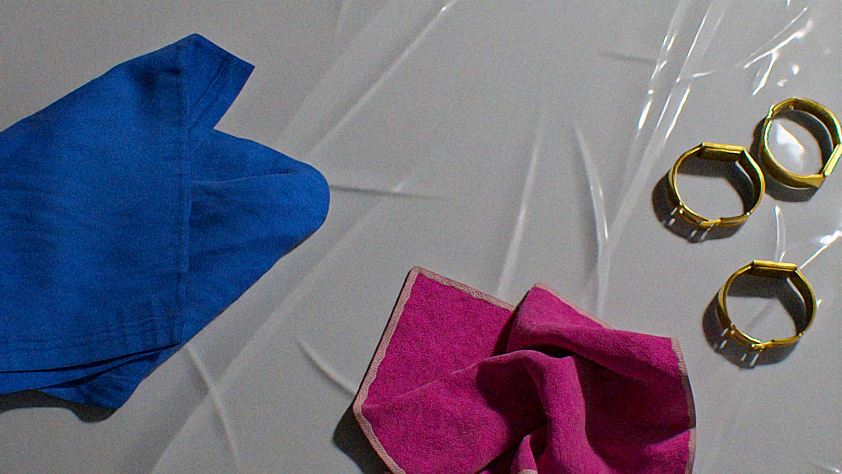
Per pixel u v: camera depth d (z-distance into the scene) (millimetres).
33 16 986
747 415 940
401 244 956
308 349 918
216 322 917
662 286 969
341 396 909
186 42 963
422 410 900
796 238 997
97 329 890
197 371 902
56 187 918
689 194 1000
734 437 933
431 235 961
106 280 904
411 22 1025
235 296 913
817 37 1068
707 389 944
